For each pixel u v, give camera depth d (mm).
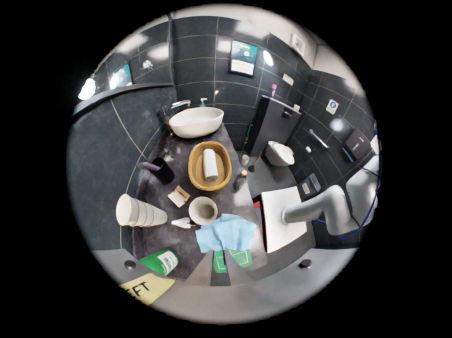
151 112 282
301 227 218
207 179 289
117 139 102
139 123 209
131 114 143
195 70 413
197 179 304
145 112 231
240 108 902
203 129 396
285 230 233
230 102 818
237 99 791
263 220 304
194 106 776
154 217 131
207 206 249
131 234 81
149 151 315
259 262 116
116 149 103
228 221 202
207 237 179
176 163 354
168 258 82
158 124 383
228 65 414
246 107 894
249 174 1273
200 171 327
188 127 353
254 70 449
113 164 91
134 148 200
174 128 365
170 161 359
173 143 448
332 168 416
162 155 381
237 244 166
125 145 146
